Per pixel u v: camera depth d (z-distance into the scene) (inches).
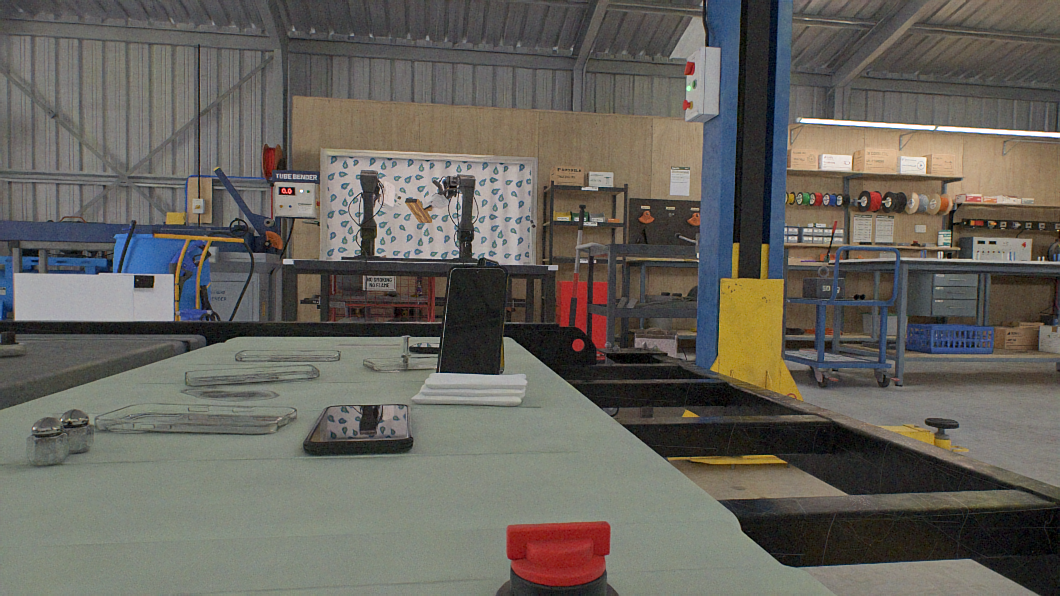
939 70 308.16
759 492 91.46
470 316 33.68
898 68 306.00
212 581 12.00
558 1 254.61
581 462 19.50
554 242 280.34
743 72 110.38
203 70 268.30
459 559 13.08
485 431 23.25
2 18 257.11
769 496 89.83
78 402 27.41
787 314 296.18
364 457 19.72
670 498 16.40
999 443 123.32
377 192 151.66
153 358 46.18
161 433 22.32
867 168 285.75
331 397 29.31
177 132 265.31
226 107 270.13
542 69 286.95
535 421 24.99
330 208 176.43
